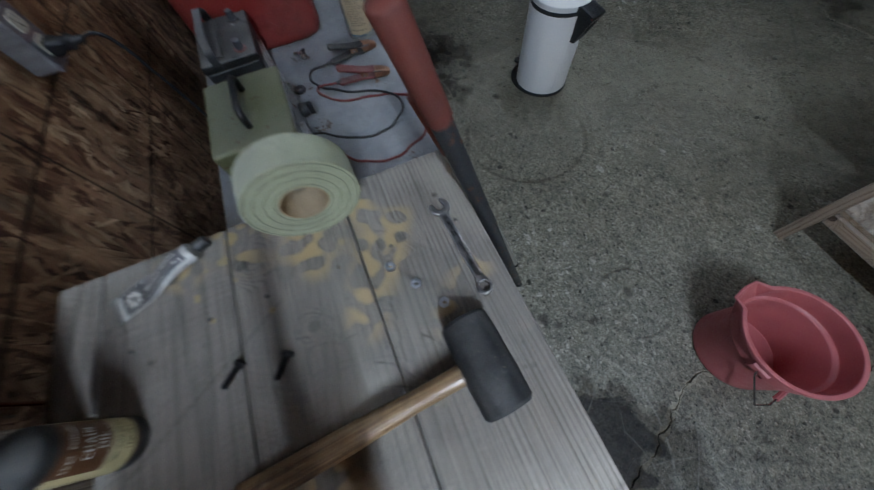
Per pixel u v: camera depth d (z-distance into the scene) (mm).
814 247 1219
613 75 1677
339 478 346
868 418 979
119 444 339
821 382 870
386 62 942
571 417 358
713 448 969
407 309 421
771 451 958
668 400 1030
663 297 1171
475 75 1738
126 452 346
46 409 393
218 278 456
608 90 1633
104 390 399
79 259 512
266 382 392
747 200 1320
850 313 1111
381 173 520
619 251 1257
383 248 461
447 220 468
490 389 321
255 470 354
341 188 419
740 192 1338
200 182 947
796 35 1728
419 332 407
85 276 511
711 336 1012
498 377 324
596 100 1608
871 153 1383
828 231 1243
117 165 667
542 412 362
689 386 1044
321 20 1052
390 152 794
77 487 348
